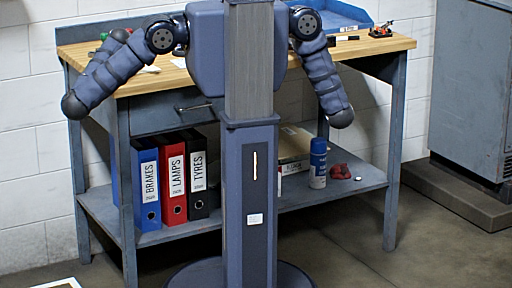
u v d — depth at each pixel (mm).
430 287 3532
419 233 3966
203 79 2670
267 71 2606
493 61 3860
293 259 3755
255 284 2825
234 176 2679
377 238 3926
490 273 3626
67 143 3567
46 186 3579
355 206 4226
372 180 3715
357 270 3666
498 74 3847
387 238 3788
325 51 2830
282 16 2674
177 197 3301
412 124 4453
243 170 2674
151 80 2989
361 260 3744
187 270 3143
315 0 3865
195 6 2651
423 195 4335
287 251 3820
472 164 4103
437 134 4291
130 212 3119
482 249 3819
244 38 2550
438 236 3938
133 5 3521
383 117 4343
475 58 3959
